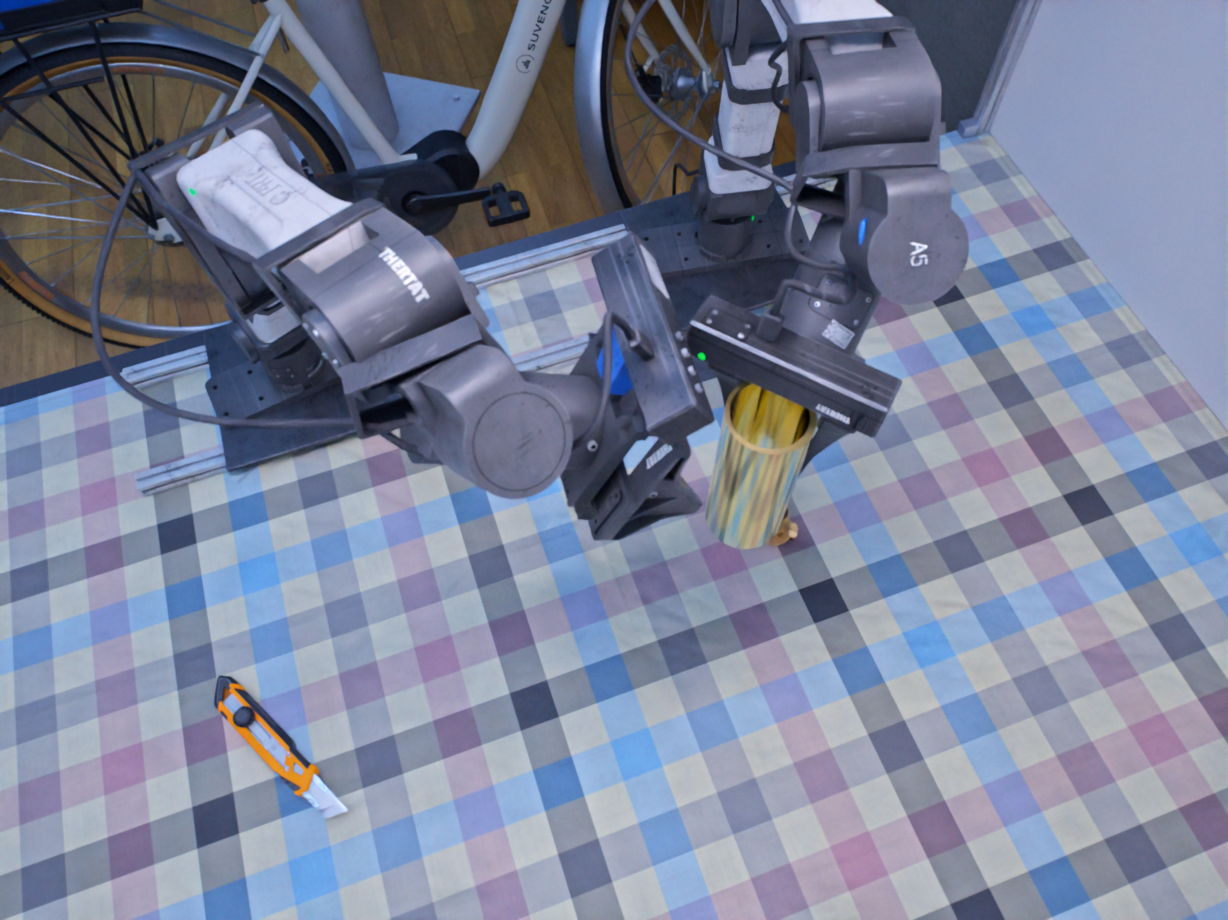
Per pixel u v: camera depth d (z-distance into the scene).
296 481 1.013
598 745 0.868
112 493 1.013
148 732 0.886
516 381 0.444
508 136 1.894
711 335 0.541
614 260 0.528
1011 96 1.175
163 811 0.850
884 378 0.533
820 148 0.559
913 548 0.954
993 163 1.213
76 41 1.530
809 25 0.567
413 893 0.811
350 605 0.942
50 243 2.282
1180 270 1.002
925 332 1.085
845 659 0.901
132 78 2.571
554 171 2.351
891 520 0.970
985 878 0.804
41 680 0.913
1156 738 0.856
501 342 1.096
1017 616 0.916
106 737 0.885
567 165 2.360
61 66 1.554
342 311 0.464
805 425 0.625
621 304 0.514
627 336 0.475
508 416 0.445
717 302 0.555
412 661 0.912
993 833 0.821
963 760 0.852
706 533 0.969
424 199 1.901
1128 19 0.964
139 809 0.852
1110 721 0.865
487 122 1.861
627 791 0.847
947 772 0.847
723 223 1.051
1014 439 1.013
